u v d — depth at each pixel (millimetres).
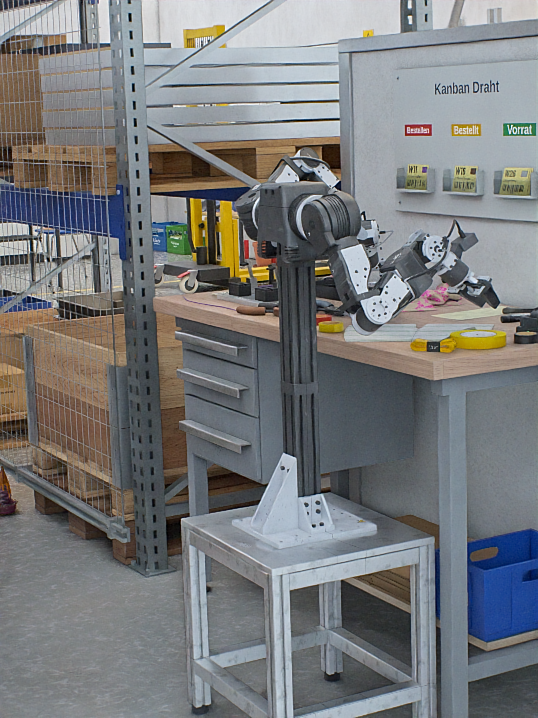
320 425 3849
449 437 3041
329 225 2910
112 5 4165
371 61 4191
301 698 3454
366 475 4477
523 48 3600
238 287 3966
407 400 3981
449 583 3103
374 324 2892
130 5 4128
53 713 3414
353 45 4245
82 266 12498
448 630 3127
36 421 5012
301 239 3042
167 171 5171
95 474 4656
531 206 3619
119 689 3544
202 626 3343
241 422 3815
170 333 5351
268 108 4620
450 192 3860
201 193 6119
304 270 3093
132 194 4213
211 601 4157
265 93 4602
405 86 4031
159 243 14673
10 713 3423
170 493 4446
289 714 3004
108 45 6166
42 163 4671
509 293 3761
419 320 3508
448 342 3041
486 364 3012
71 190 4607
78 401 4711
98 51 4157
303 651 3752
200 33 11205
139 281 4263
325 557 2999
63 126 4798
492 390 3871
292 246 3064
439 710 3360
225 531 3207
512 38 3634
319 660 3687
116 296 7032
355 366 3879
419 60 3986
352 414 3896
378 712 3360
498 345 3077
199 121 4505
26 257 13876
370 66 4198
